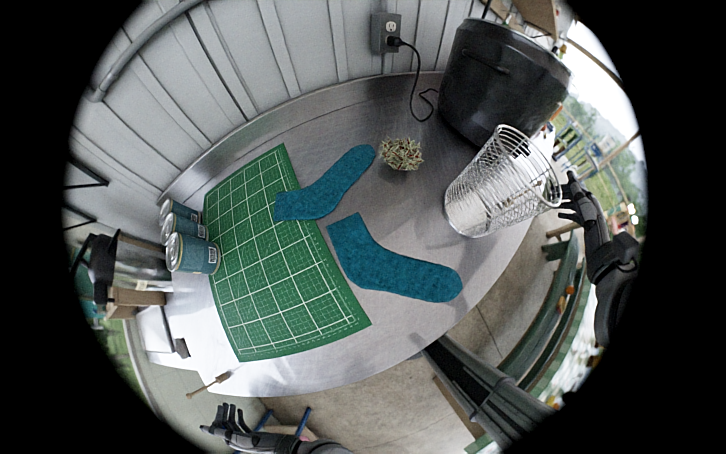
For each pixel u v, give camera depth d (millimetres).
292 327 173
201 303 178
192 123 198
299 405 454
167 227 156
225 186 302
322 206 255
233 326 164
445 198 241
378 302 191
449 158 297
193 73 122
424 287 188
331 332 170
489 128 226
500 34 72
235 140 298
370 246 223
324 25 185
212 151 273
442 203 252
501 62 109
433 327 163
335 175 282
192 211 246
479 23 87
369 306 189
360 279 202
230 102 233
